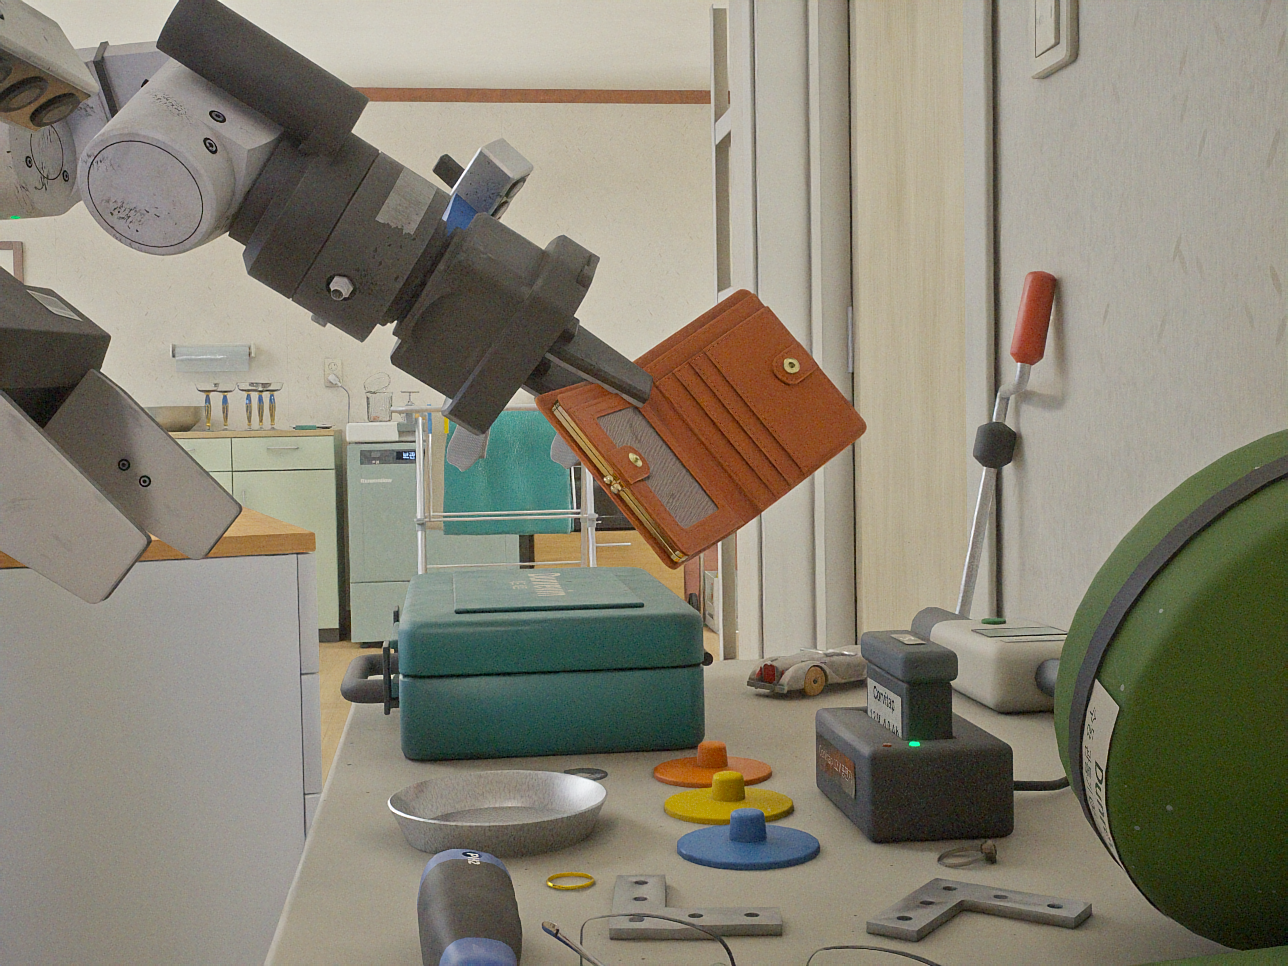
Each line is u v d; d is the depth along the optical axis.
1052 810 0.709
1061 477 1.119
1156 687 0.453
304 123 0.739
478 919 0.487
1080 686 0.482
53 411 0.469
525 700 0.832
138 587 1.562
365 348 6.719
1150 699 0.455
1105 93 1.031
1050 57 1.102
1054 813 0.704
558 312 0.772
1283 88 0.814
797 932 0.549
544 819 0.645
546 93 6.737
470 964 0.456
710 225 6.886
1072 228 1.089
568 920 0.567
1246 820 0.452
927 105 2.128
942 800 0.660
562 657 0.834
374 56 6.068
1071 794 0.737
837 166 2.159
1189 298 0.921
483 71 6.363
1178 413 0.938
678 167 6.859
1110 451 1.035
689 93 6.809
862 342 2.131
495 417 0.815
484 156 0.829
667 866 0.632
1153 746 0.458
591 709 0.837
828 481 2.174
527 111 6.767
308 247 0.749
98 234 6.563
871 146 2.122
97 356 0.468
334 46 5.895
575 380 0.833
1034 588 1.176
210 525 0.468
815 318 2.152
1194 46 0.909
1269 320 0.832
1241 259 0.860
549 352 0.800
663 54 6.117
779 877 0.614
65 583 0.379
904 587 2.150
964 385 2.148
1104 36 1.031
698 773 0.775
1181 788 0.458
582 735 0.837
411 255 0.757
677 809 0.709
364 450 6.088
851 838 0.668
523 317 0.776
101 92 0.796
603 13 5.476
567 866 0.634
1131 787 0.466
